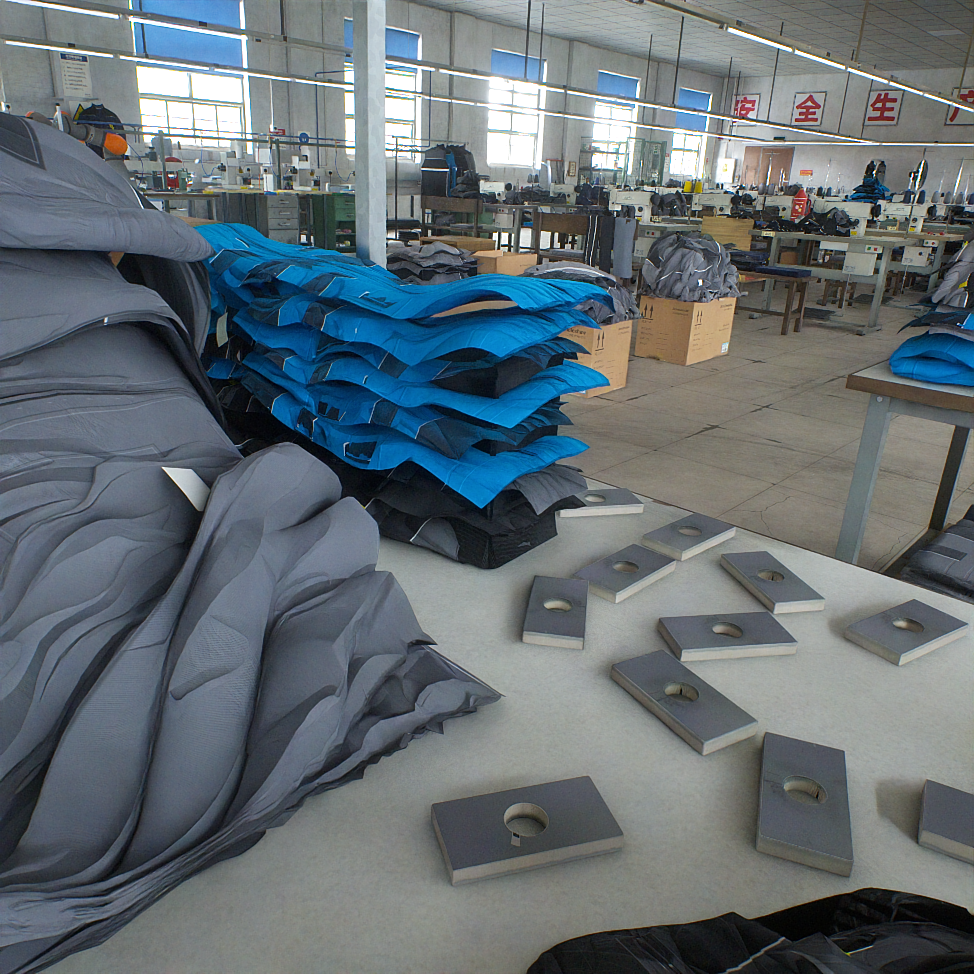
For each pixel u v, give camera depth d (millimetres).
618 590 822
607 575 852
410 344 849
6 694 480
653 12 14996
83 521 560
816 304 8239
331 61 14172
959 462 2391
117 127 11455
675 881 499
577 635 738
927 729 651
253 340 1083
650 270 5173
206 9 12420
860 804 568
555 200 11452
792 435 3847
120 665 502
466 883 490
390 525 931
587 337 4237
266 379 1045
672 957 445
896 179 21271
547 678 695
